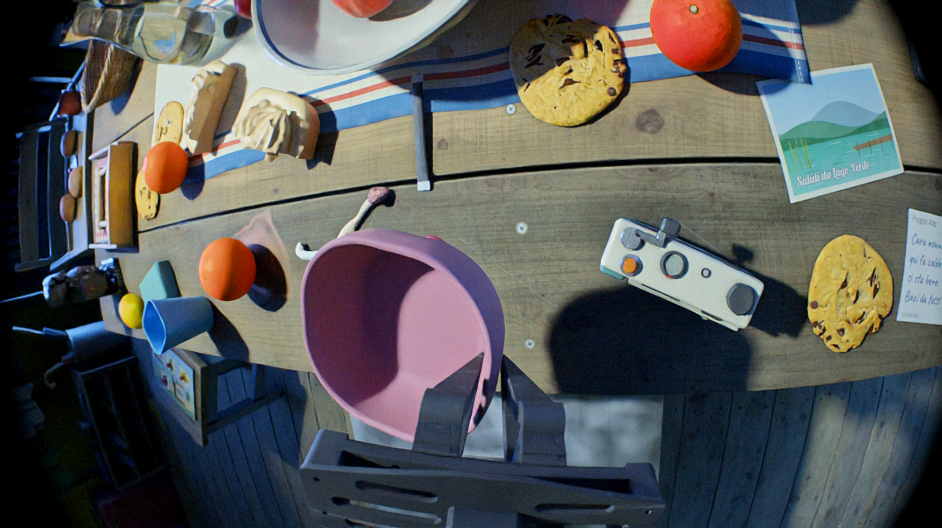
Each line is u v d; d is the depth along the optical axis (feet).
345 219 1.456
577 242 1.210
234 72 1.545
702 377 1.132
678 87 1.050
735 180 1.034
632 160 1.144
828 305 0.947
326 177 1.462
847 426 2.914
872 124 0.830
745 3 0.922
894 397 2.672
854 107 0.848
